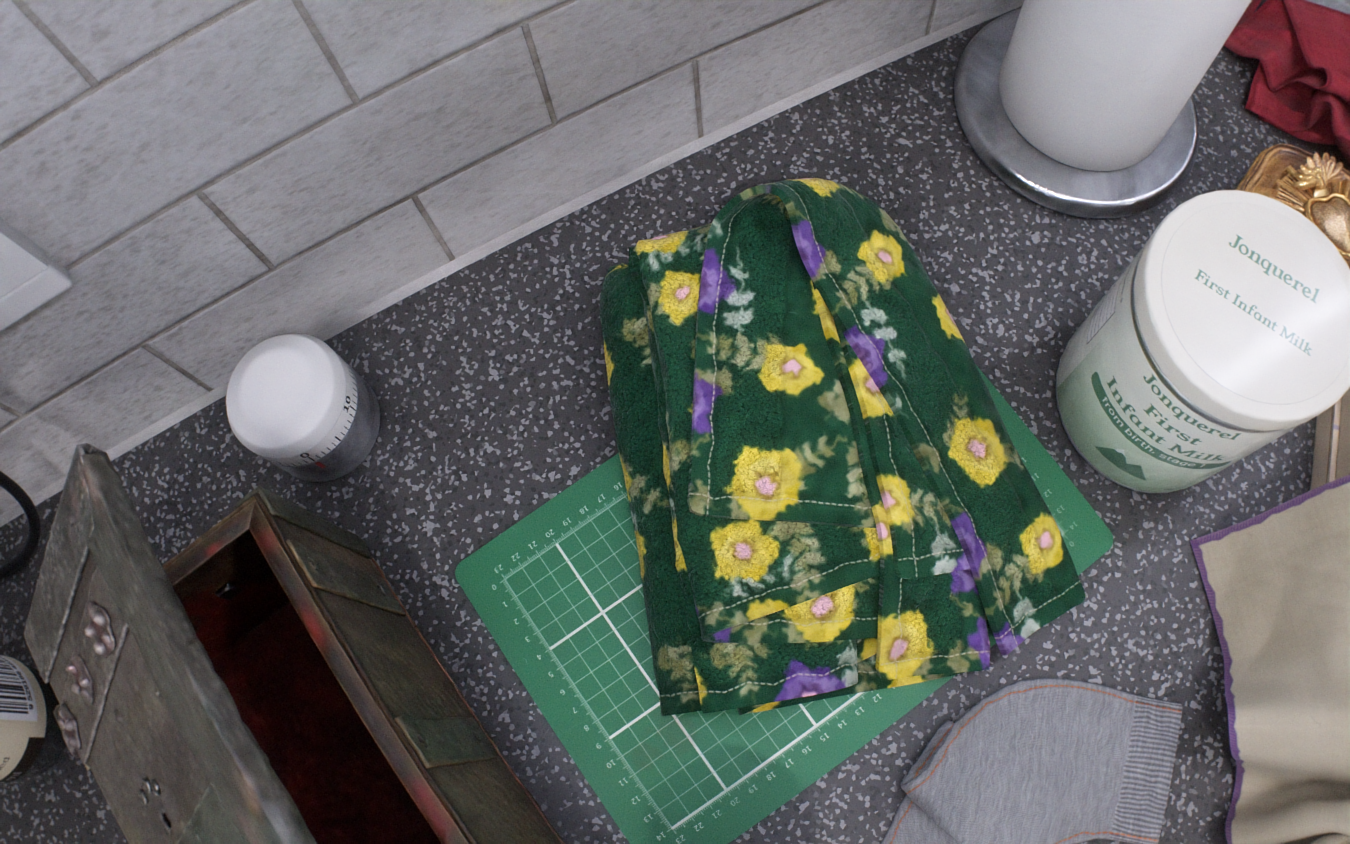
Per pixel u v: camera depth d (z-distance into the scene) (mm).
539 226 519
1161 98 430
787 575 410
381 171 419
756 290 445
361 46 348
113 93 303
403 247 478
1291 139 510
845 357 438
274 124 359
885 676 419
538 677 446
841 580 410
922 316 455
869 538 418
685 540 416
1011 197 508
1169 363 346
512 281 511
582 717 440
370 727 332
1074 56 426
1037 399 473
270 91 343
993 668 436
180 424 500
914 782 408
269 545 355
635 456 452
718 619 402
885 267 457
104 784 322
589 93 444
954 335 459
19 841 435
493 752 421
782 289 444
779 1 448
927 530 416
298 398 432
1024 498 438
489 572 463
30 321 375
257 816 248
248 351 446
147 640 271
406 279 505
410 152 418
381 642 386
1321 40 508
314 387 434
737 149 527
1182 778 412
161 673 268
